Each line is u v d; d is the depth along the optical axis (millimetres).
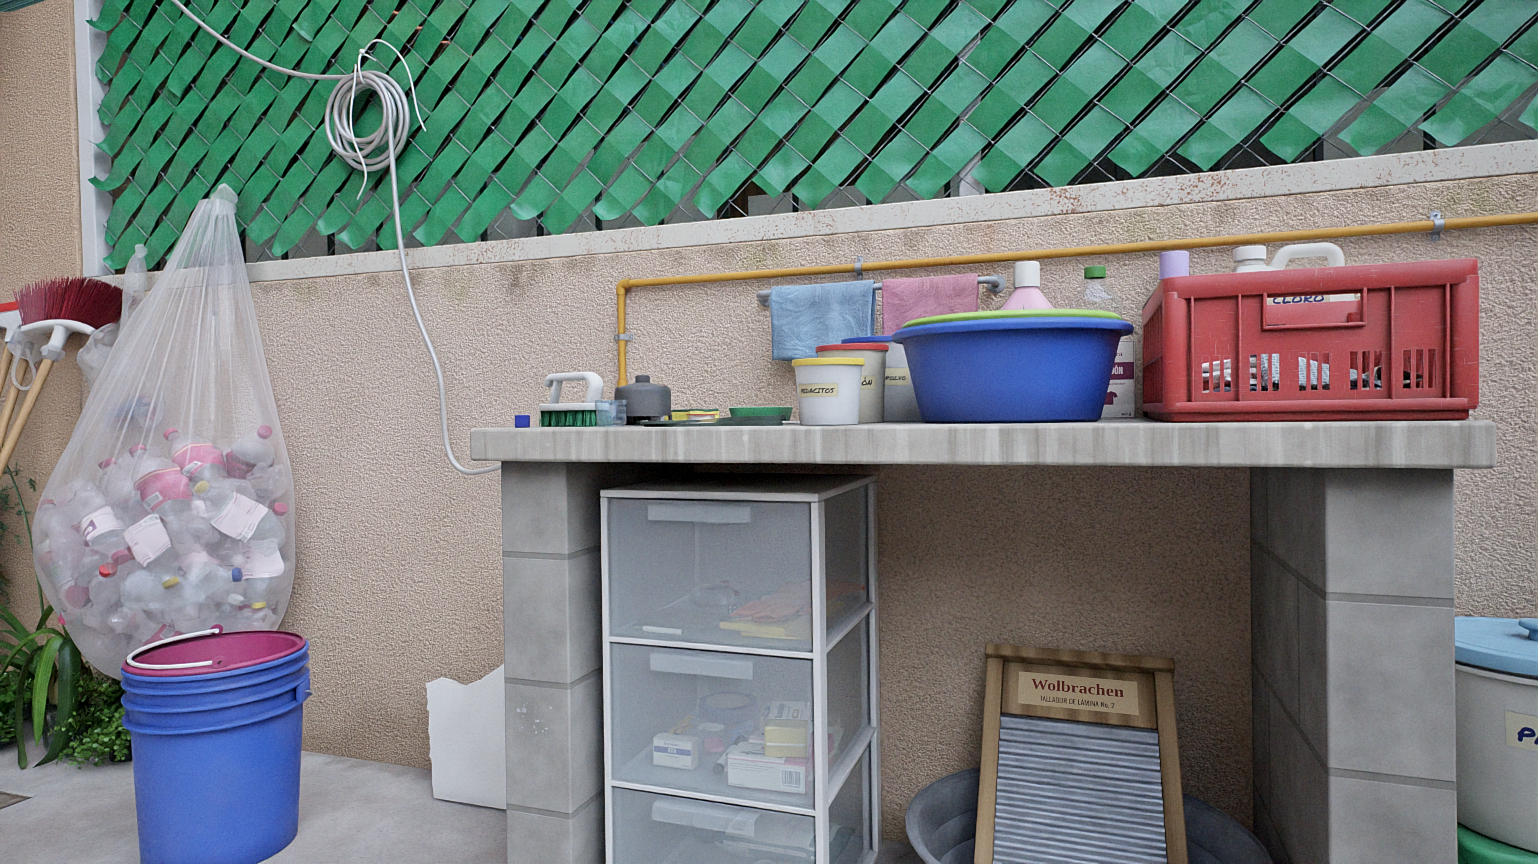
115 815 1873
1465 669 1188
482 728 1916
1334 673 1023
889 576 1693
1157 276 1523
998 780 1455
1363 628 1012
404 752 2101
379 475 2111
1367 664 1011
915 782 1684
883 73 1703
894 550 1689
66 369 2476
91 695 2230
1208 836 1371
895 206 1680
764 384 1773
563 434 1311
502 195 2011
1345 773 1021
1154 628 1536
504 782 1862
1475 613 1381
